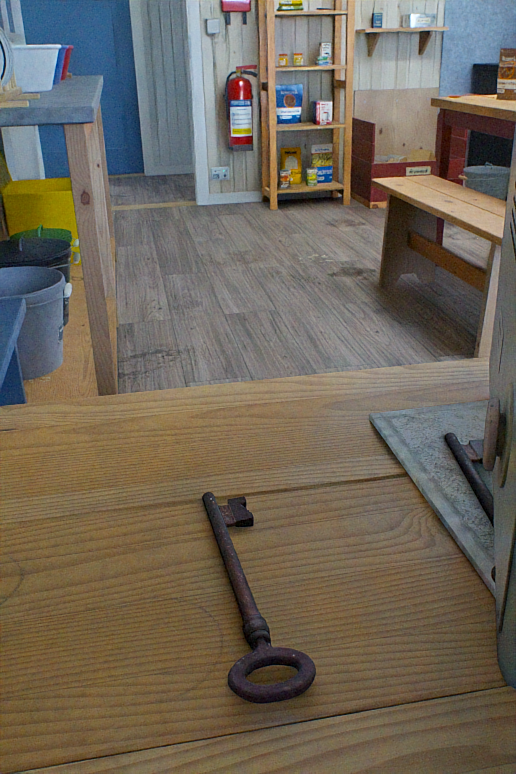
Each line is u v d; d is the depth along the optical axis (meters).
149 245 3.923
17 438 0.477
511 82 2.876
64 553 0.367
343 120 4.840
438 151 3.213
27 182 3.305
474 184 4.330
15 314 1.553
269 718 0.274
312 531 0.378
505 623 0.279
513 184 0.446
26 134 4.090
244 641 0.310
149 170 6.041
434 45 4.749
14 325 1.494
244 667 0.286
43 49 2.065
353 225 4.224
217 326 2.765
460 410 0.488
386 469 0.431
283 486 0.417
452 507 0.387
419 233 3.087
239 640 0.310
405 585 0.339
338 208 4.666
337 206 4.724
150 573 0.351
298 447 0.457
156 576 0.349
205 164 4.780
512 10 4.708
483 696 0.281
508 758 0.256
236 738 0.267
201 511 0.397
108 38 5.672
